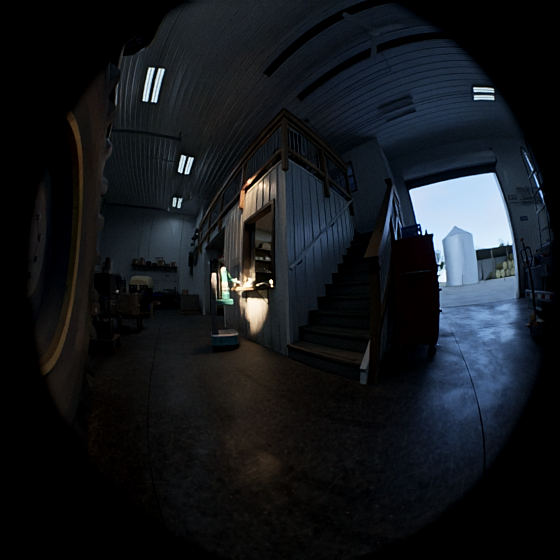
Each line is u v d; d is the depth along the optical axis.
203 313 6.342
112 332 1.302
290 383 1.456
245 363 1.928
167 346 2.127
